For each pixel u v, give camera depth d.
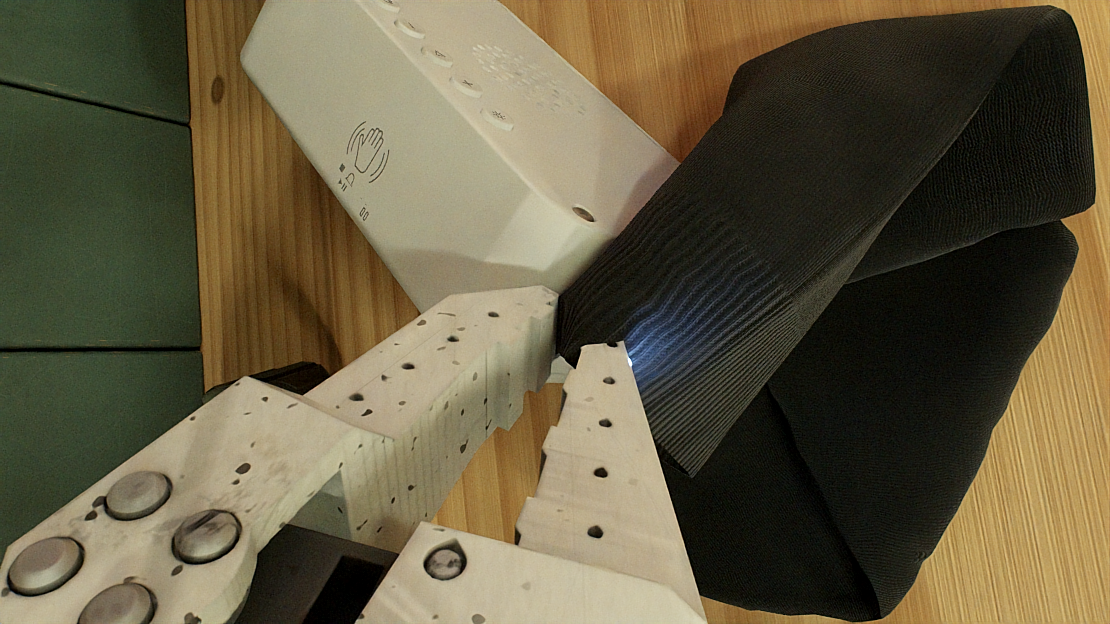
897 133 0.138
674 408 0.141
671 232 0.130
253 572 0.076
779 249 0.133
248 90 0.349
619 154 0.192
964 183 0.162
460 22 0.214
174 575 0.071
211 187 0.365
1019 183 0.156
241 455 0.084
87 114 0.338
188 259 0.363
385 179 0.173
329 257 0.308
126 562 0.072
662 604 0.075
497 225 0.153
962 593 0.169
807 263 0.134
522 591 0.076
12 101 0.314
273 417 0.089
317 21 0.192
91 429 0.317
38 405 0.303
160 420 0.340
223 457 0.083
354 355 0.297
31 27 0.325
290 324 0.322
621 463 0.101
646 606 0.075
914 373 0.167
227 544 0.074
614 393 0.114
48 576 0.069
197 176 0.373
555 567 0.078
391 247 0.171
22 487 0.294
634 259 0.130
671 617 0.075
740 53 0.206
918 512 0.163
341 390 0.107
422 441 0.107
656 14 0.222
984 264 0.164
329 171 0.186
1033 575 0.161
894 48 0.151
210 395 0.292
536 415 0.242
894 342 0.172
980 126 0.164
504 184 0.152
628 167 0.188
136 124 0.355
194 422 0.087
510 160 0.153
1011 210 0.157
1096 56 0.158
